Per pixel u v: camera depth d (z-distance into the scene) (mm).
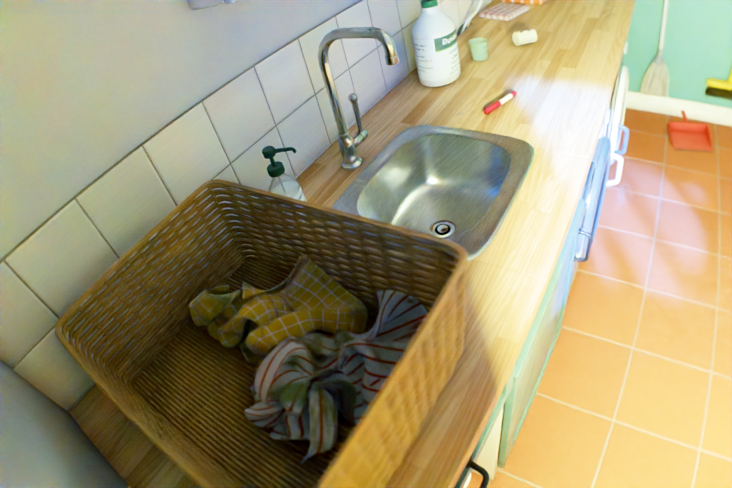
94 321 632
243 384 663
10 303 576
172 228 724
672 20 2050
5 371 551
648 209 1890
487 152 1021
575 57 1257
